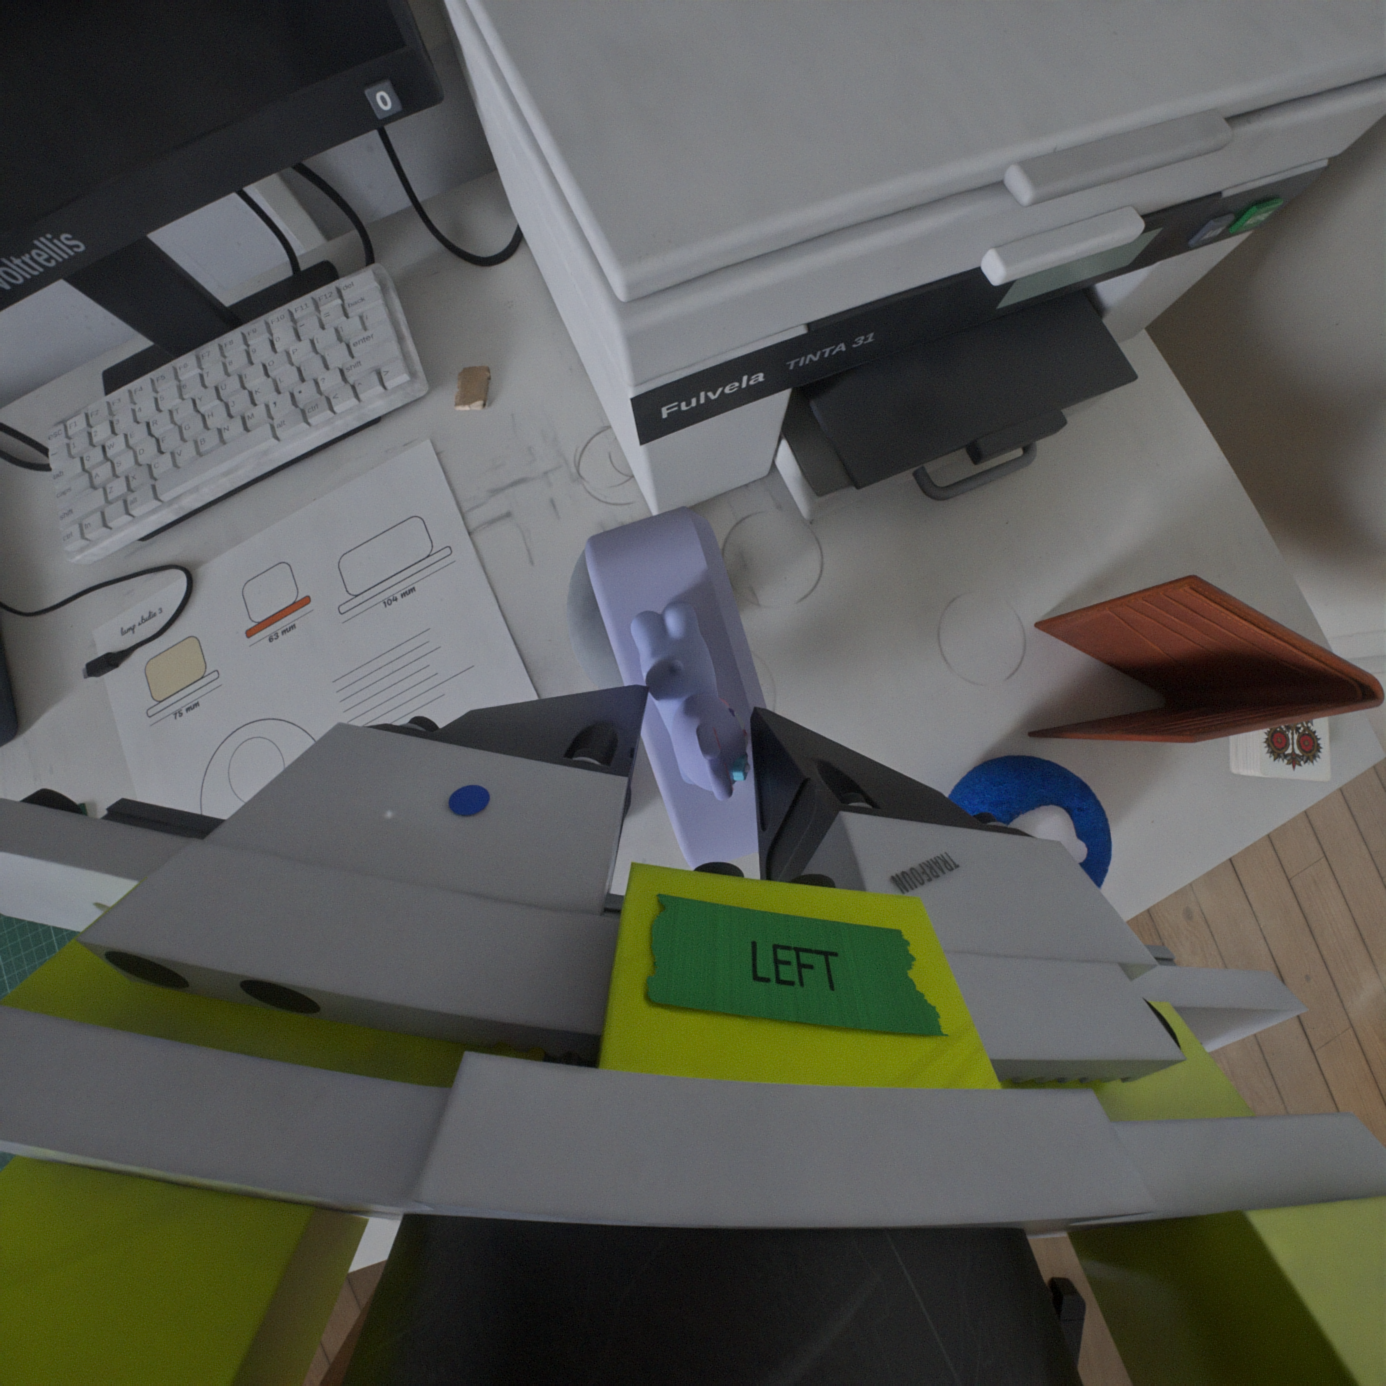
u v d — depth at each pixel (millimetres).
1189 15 127
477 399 272
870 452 211
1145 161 122
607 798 54
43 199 157
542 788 53
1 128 137
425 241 294
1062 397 214
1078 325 219
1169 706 246
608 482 269
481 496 269
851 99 122
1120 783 246
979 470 269
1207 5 128
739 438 211
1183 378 445
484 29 131
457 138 290
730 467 235
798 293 139
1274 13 128
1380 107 146
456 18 153
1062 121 121
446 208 297
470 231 294
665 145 120
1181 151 123
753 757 116
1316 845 938
